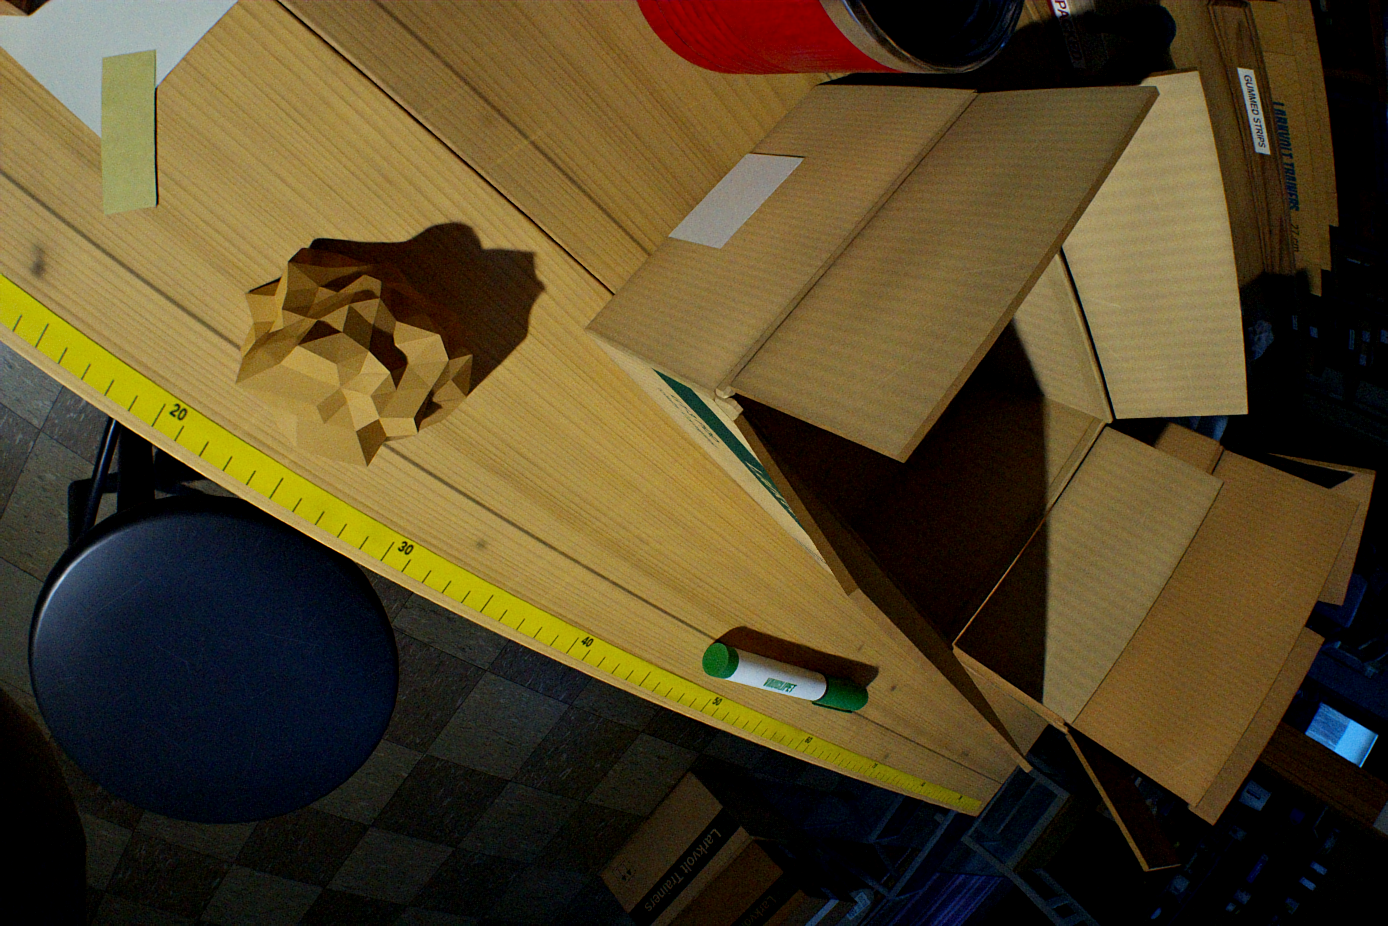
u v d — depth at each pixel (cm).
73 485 89.0
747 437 21.4
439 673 137.4
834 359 19.5
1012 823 356.5
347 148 22.0
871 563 26.1
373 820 140.3
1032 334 34.8
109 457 72.1
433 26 21.9
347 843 138.6
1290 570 33.2
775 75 29.3
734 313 24.1
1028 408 39.2
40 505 87.8
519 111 24.7
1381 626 222.2
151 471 54.8
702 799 179.5
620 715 166.4
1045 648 31.9
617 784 174.5
